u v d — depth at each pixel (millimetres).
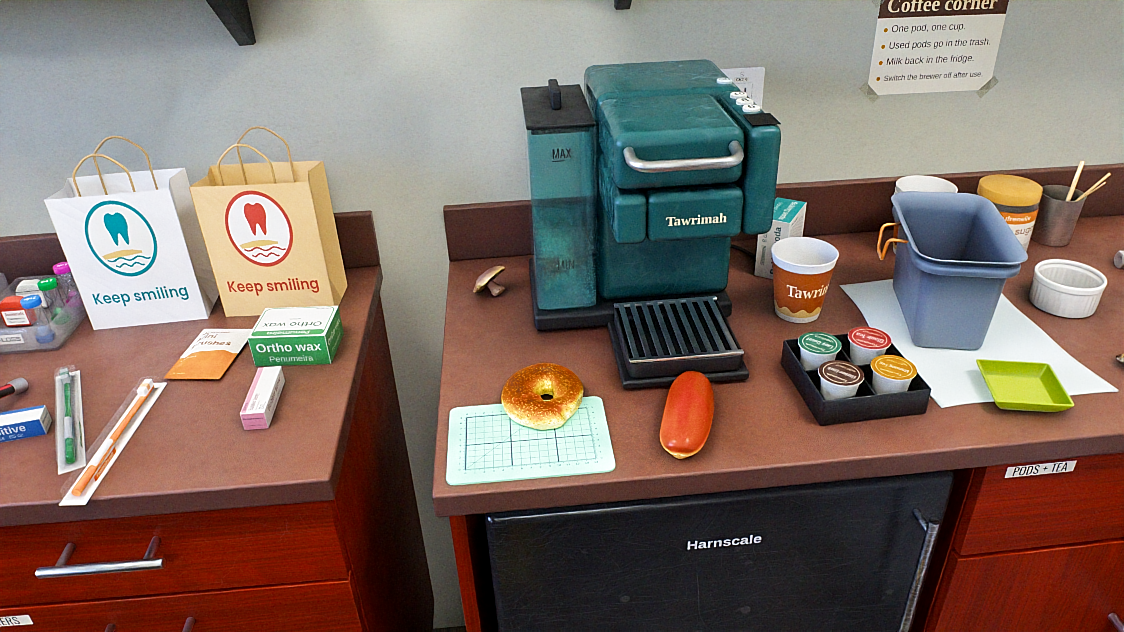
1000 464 893
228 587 955
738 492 920
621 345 1022
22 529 881
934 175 1308
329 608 989
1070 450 892
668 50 1175
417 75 1160
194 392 1008
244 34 1072
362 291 1219
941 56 1216
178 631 986
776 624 1037
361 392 1120
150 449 914
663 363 966
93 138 1160
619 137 838
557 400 929
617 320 1048
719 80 988
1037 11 1194
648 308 1085
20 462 900
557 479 853
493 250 1293
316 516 910
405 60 1148
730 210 884
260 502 871
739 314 1128
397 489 1358
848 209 1315
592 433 913
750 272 1233
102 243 1082
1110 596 1064
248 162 1201
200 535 909
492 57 1157
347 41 1127
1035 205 1229
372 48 1135
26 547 895
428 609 1618
